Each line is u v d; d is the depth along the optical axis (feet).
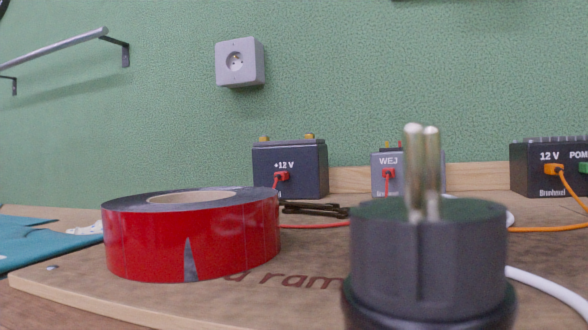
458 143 1.865
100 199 2.773
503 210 0.226
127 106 2.625
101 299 0.594
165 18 2.473
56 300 0.642
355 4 2.015
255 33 2.237
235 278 0.693
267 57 2.216
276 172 1.705
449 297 0.194
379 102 1.999
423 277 0.203
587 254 0.642
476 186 1.682
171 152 2.498
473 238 0.192
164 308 0.557
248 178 2.299
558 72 1.665
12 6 3.184
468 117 1.841
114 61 2.658
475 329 0.185
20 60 2.687
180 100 2.452
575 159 1.273
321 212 1.305
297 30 2.142
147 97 2.553
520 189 1.445
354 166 1.943
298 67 2.151
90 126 2.777
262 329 0.486
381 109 1.998
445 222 0.195
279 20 2.178
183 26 2.421
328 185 1.900
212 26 2.341
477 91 1.817
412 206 0.217
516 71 1.741
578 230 0.822
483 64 1.798
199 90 2.395
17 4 3.149
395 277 0.213
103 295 0.607
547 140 1.347
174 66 2.459
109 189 2.730
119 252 0.698
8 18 3.212
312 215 1.330
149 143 2.563
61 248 1.096
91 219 2.314
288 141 1.767
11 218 2.301
